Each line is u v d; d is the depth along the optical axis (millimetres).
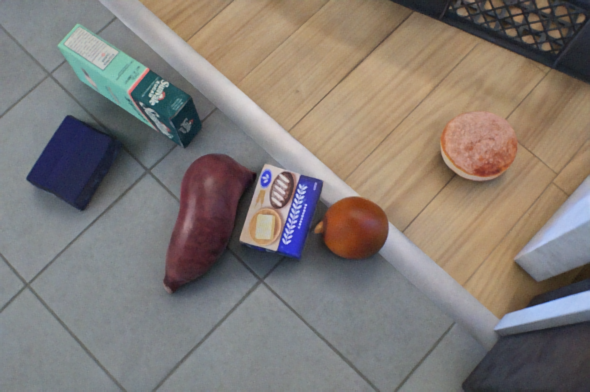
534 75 783
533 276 693
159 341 682
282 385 670
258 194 698
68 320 688
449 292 699
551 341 516
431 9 805
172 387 668
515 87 778
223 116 763
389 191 736
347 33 798
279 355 679
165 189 735
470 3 760
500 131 697
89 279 702
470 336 687
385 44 794
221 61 785
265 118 760
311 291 700
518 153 752
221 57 786
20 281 700
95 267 706
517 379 515
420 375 674
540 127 762
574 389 395
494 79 781
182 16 804
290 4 811
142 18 800
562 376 432
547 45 797
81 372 671
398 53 790
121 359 676
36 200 729
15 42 793
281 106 767
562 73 785
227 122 760
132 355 677
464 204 732
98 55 683
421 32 800
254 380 671
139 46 791
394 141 755
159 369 673
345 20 804
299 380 671
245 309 694
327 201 730
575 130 761
